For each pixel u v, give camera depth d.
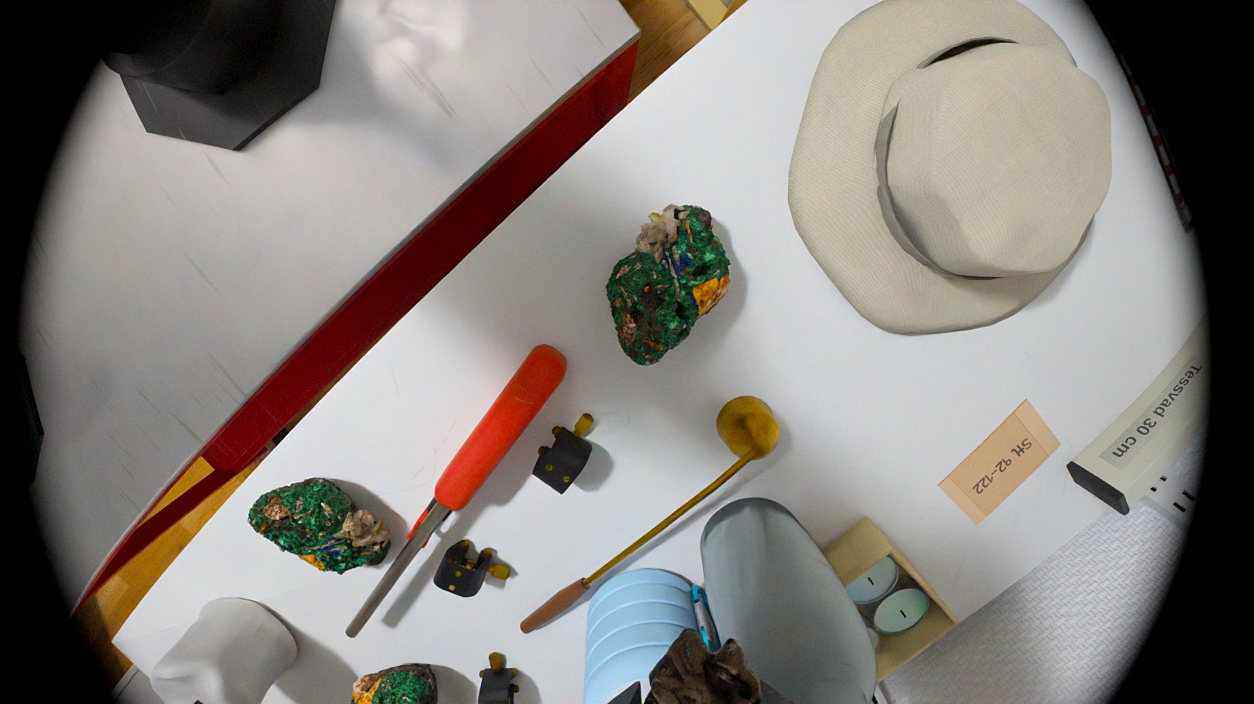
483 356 0.282
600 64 0.365
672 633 0.270
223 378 0.431
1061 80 0.186
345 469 0.301
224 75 0.335
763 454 0.265
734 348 0.282
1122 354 0.285
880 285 0.261
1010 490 0.310
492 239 0.263
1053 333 0.281
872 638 0.322
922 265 0.249
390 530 0.314
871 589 0.310
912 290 0.260
